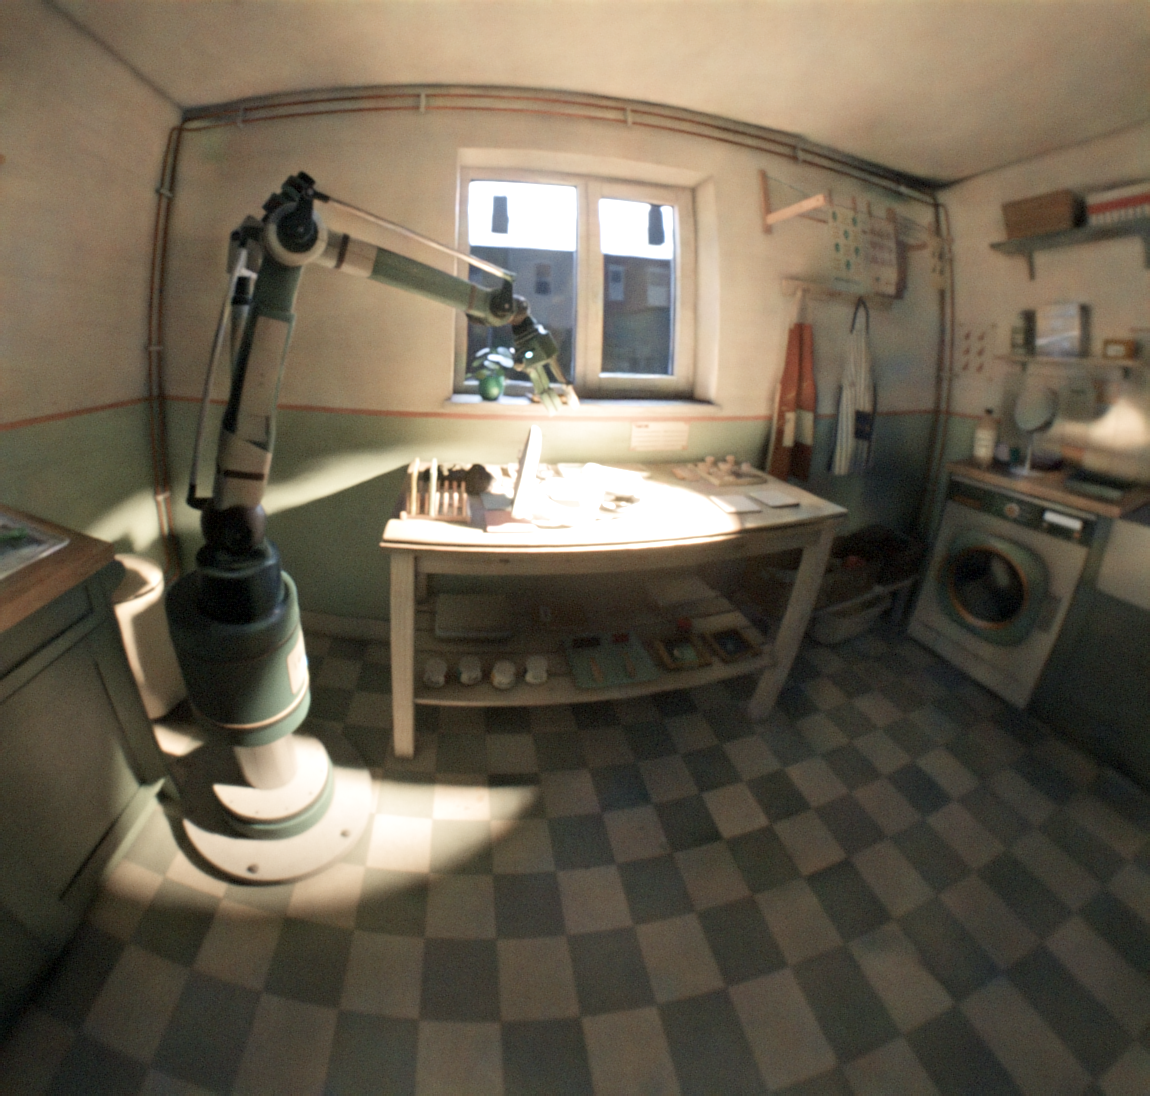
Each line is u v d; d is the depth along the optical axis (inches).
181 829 22.70
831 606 43.88
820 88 39.80
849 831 16.77
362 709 45.60
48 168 34.75
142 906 13.97
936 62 25.02
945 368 52.95
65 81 33.64
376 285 59.00
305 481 60.74
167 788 25.83
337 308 59.38
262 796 25.90
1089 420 22.54
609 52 45.32
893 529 56.43
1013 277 36.33
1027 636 19.80
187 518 62.12
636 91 53.39
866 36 27.25
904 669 33.77
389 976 12.84
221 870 19.39
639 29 39.61
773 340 56.60
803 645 47.80
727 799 26.08
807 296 54.33
